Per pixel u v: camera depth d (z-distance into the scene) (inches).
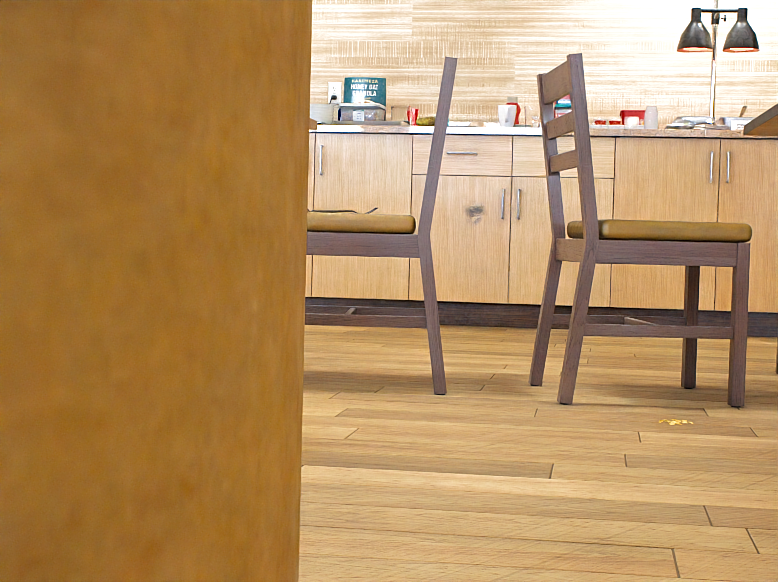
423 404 124.77
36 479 10.12
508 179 233.79
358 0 271.16
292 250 14.71
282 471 14.53
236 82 12.57
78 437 10.51
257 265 13.27
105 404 10.77
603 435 107.83
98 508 10.76
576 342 127.03
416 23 269.45
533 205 233.26
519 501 79.55
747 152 227.11
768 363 178.40
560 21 264.84
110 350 10.80
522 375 153.86
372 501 78.37
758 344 212.60
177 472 11.78
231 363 12.71
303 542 67.51
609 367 166.61
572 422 114.99
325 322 132.33
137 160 10.99
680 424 115.12
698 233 127.40
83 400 10.54
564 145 232.00
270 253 13.70
